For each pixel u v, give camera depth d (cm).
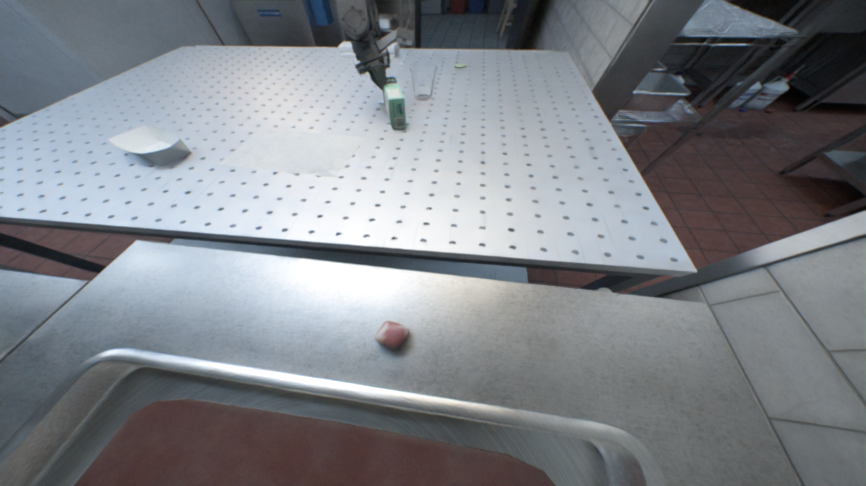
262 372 24.6
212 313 32.3
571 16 137.9
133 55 167.6
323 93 83.6
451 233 46.2
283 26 219.4
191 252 38.3
